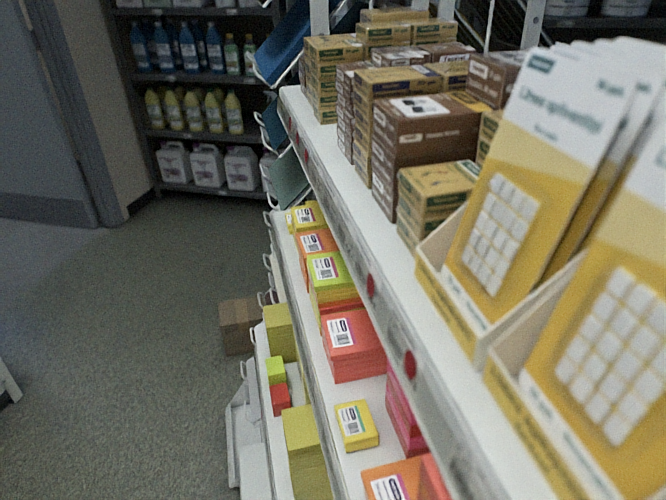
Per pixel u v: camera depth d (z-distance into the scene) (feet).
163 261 8.662
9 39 7.799
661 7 7.540
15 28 7.655
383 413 1.809
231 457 5.095
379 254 1.262
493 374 0.830
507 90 1.243
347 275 2.072
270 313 3.464
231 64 8.697
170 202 10.654
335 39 2.244
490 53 1.367
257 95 10.499
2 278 8.378
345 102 1.721
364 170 1.578
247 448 4.496
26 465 5.306
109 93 9.140
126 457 5.348
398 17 2.194
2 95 8.474
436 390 0.907
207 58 9.181
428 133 1.255
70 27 8.088
